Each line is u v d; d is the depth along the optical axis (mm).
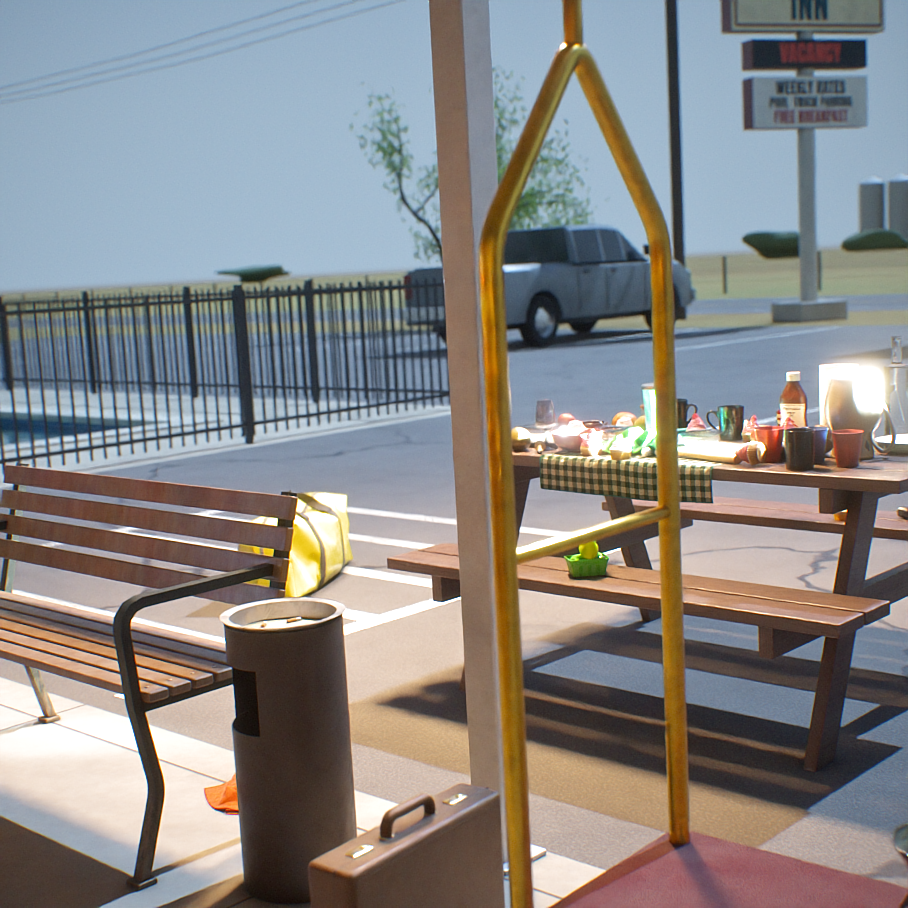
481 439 2851
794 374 4155
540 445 4214
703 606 3431
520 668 2088
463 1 2733
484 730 2961
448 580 4087
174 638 3377
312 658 2810
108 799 3508
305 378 11365
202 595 3368
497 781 2955
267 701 2805
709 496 3741
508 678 2082
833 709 3486
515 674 2082
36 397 16990
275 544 3208
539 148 2060
